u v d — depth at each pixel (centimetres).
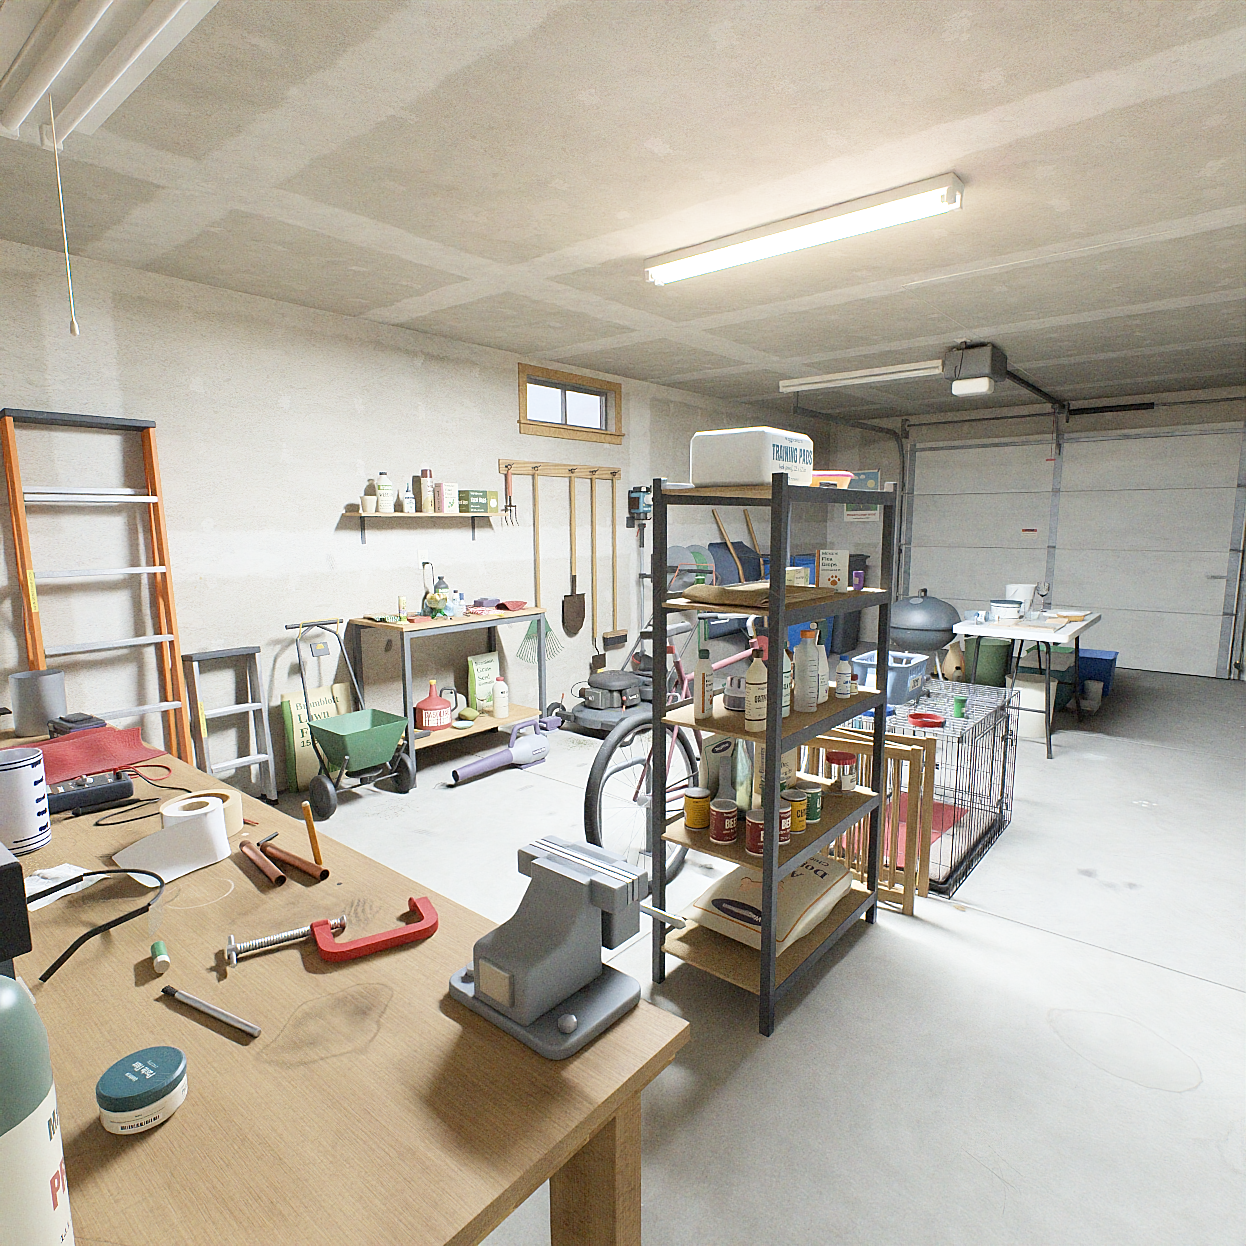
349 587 404.8
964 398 671.4
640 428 582.5
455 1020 72.3
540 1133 59.0
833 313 390.2
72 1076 65.3
